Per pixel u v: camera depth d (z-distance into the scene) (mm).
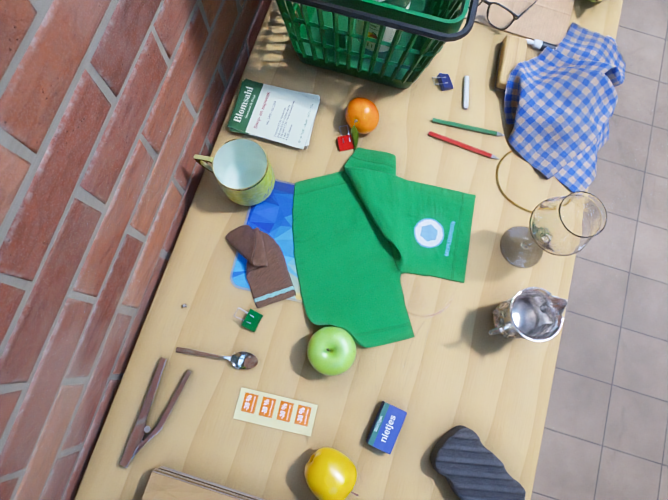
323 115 880
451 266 824
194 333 779
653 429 1513
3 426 514
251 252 783
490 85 911
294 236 820
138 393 754
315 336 730
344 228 828
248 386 765
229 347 777
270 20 920
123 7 496
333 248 819
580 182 870
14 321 481
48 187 465
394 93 897
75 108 470
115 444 736
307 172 853
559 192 868
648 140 1746
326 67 889
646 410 1525
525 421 774
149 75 590
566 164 868
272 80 891
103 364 716
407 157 869
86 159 514
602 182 1699
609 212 1674
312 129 872
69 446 685
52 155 457
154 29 575
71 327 589
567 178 871
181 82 683
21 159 420
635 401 1530
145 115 610
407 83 867
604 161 1718
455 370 787
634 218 1674
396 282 810
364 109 821
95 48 476
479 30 938
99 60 484
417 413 768
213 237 817
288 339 785
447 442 727
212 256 810
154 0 550
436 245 831
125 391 754
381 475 744
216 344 777
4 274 445
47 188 464
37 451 601
